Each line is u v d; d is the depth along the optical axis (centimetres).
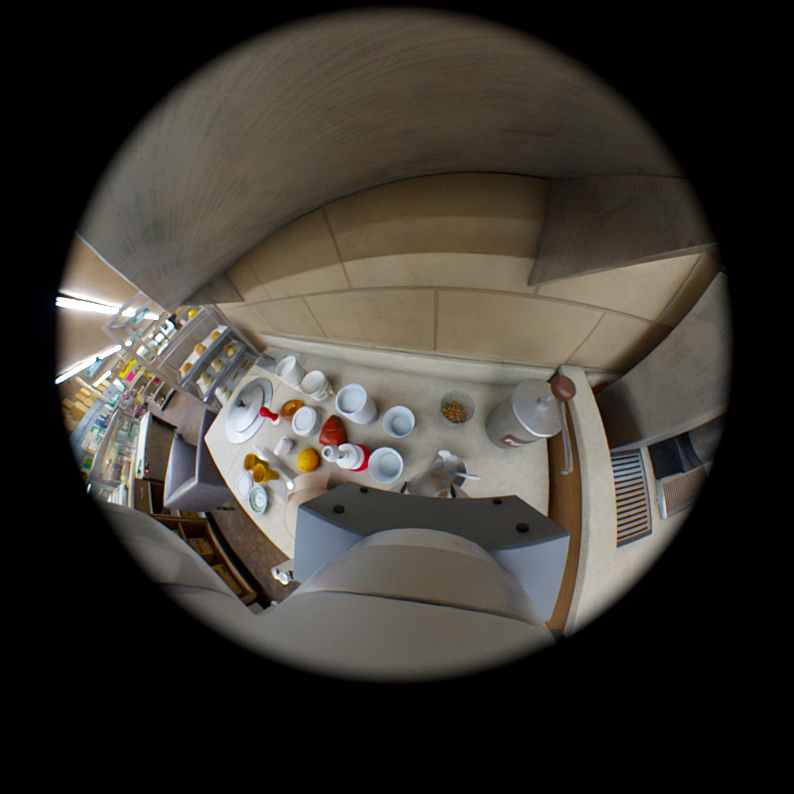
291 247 29.8
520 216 14.8
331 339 56.1
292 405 50.1
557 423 18.1
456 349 40.4
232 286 49.2
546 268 15.5
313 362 66.3
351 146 5.1
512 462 27.9
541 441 28.6
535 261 18.4
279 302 48.4
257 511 23.3
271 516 23.8
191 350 65.3
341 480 32.6
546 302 22.3
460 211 17.6
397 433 40.0
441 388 47.6
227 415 50.7
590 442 16.0
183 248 5.3
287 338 67.1
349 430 42.9
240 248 21.5
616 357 20.4
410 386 50.2
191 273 12.1
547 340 27.9
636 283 9.4
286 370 48.7
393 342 46.3
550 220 12.2
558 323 23.8
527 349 32.0
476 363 40.2
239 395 58.8
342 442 37.8
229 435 43.1
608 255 5.5
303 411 45.1
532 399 22.5
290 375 45.9
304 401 52.4
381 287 32.9
